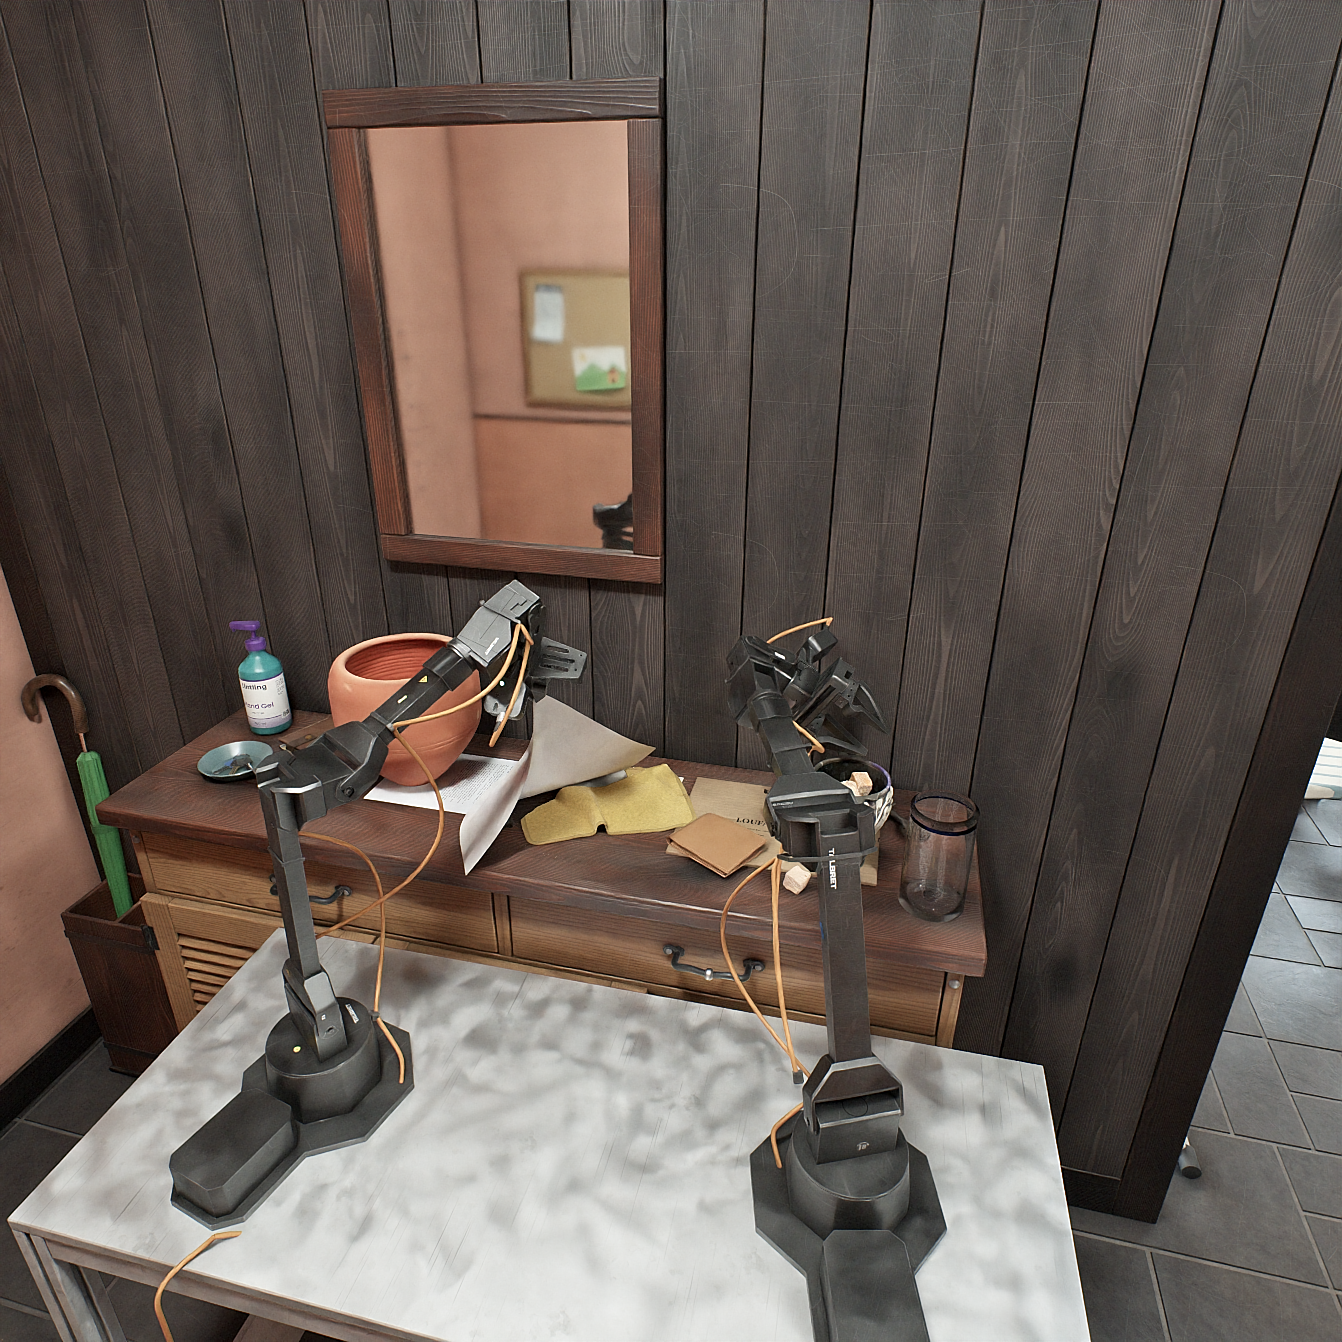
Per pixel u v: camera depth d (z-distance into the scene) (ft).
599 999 4.149
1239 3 3.214
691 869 4.151
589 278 4.106
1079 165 3.520
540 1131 3.523
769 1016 4.058
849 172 3.722
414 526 4.850
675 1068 3.798
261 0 4.024
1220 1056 6.757
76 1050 6.698
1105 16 3.320
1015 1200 3.269
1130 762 4.435
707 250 3.979
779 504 4.352
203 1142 3.280
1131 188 3.508
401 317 4.401
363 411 4.703
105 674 5.926
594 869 4.150
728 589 4.596
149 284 4.716
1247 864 4.491
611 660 4.934
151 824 4.561
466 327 4.340
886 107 3.601
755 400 4.184
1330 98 3.259
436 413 4.557
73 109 4.442
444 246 4.211
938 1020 3.977
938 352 3.914
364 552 5.052
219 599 5.438
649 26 3.693
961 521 4.174
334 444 4.826
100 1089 6.474
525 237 4.104
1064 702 4.396
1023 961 5.051
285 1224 3.184
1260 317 3.572
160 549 5.401
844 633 4.535
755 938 4.026
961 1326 2.884
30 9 4.297
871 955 3.771
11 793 6.012
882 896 3.979
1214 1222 5.597
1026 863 4.799
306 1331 4.255
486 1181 3.333
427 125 3.995
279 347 4.685
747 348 4.102
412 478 4.738
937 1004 3.922
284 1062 3.493
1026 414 3.924
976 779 4.676
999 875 4.869
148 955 5.970
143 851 4.830
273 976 4.278
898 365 3.972
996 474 4.054
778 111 3.698
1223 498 3.873
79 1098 6.405
